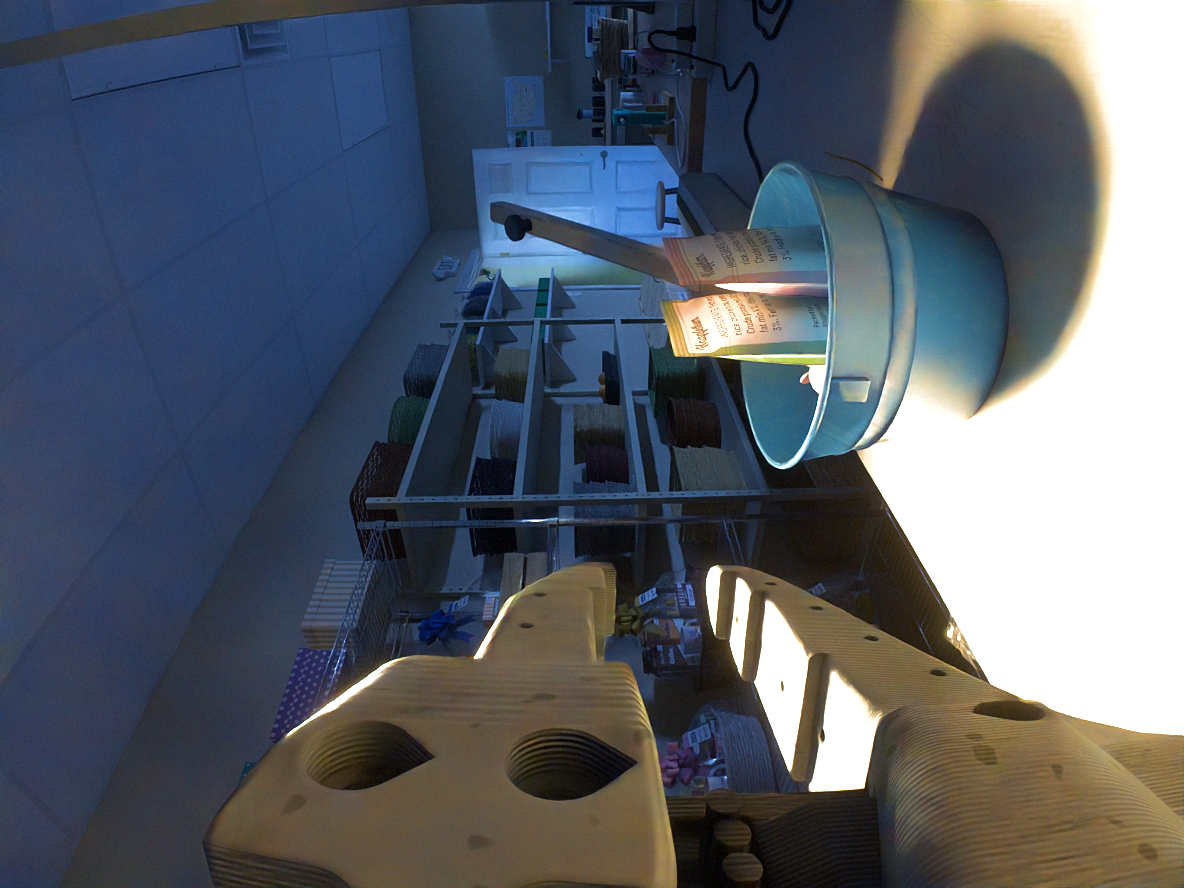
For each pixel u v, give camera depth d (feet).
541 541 8.848
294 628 7.534
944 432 1.529
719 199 3.358
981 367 1.285
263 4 3.940
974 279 1.239
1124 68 0.876
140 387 6.731
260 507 9.425
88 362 5.868
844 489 7.300
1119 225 0.936
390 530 7.815
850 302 1.174
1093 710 1.004
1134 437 0.933
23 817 4.574
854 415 1.285
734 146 3.515
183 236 7.504
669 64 5.769
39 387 5.197
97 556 5.933
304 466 10.296
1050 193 1.099
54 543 5.344
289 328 10.710
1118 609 0.957
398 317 15.292
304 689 5.496
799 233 1.402
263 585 8.108
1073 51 0.984
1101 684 0.990
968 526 1.428
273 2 3.939
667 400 10.585
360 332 14.422
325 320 12.338
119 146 6.146
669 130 5.703
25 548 4.976
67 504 5.545
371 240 15.164
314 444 10.824
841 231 1.190
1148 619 0.891
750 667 0.303
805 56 2.328
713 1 3.704
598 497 7.218
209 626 7.508
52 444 5.365
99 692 5.790
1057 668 1.110
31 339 5.082
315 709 4.975
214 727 6.363
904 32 1.577
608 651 7.317
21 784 4.607
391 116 16.581
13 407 4.882
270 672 6.990
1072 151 1.026
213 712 6.514
